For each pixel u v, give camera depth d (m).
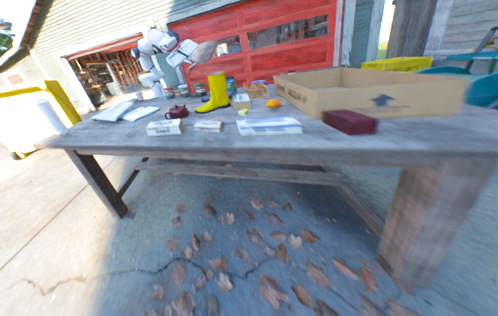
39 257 0.743
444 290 0.445
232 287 0.528
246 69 2.625
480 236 0.537
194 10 2.341
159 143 0.453
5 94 1.729
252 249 0.620
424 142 0.271
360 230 0.615
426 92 0.322
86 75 4.981
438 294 0.440
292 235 0.632
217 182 0.988
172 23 2.576
